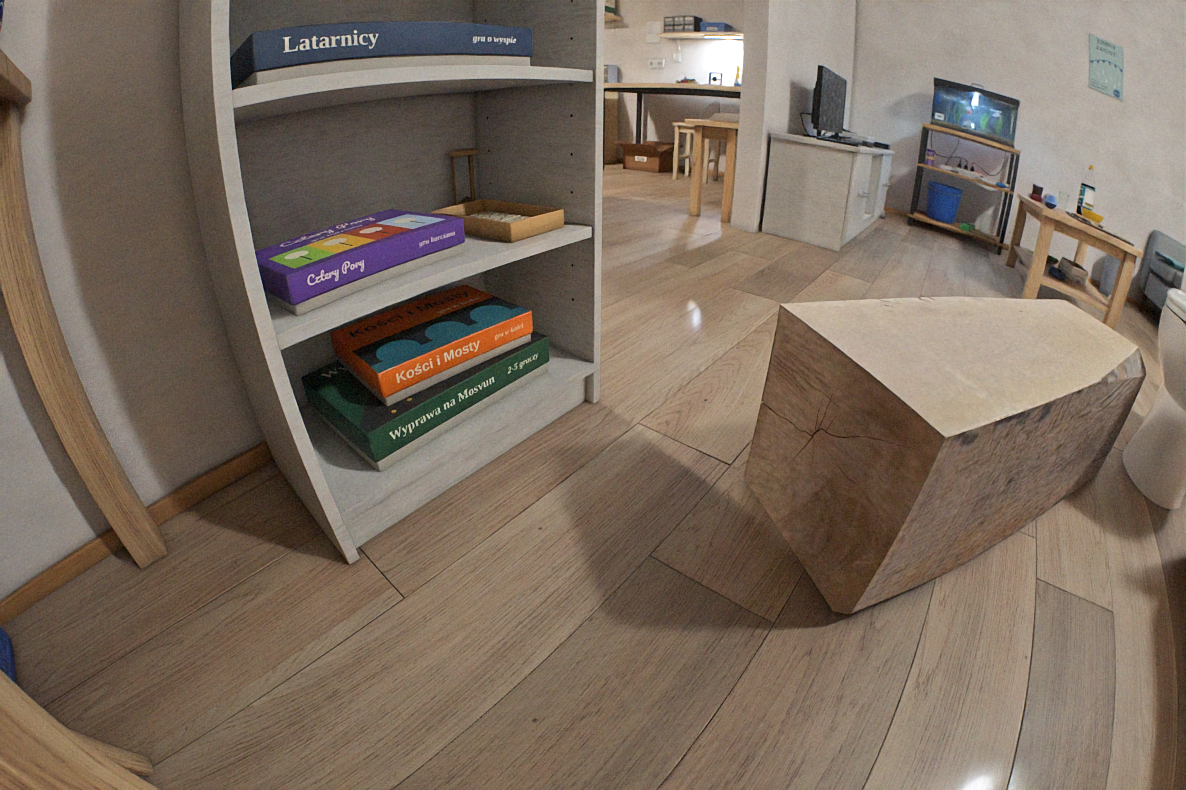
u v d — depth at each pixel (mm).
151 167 458
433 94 754
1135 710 272
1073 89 1784
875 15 2521
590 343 893
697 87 3102
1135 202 1762
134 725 314
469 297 852
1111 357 533
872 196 2463
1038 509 608
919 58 2484
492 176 878
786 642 515
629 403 956
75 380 405
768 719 432
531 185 825
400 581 588
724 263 1741
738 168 2082
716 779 378
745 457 816
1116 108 1590
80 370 450
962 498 449
